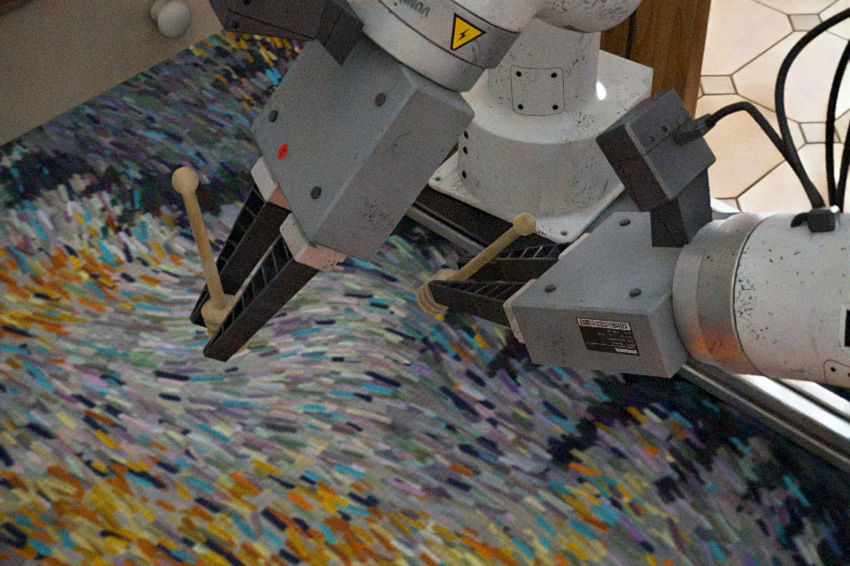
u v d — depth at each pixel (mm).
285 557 857
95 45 1393
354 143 620
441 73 616
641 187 642
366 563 853
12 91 1345
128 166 1154
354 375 972
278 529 873
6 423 942
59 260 1067
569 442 925
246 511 884
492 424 937
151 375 974
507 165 1007
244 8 576
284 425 938
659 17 1765
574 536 867
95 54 1399
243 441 928
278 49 1285
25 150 1172
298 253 644
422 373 973
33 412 949
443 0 596
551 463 911
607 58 1067
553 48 959
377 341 997
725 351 638
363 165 613
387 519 878
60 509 886
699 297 636
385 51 622
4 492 897
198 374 975
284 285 663
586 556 855
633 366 667
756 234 628
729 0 2949
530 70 973
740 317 622
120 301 1031
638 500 888
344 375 973
